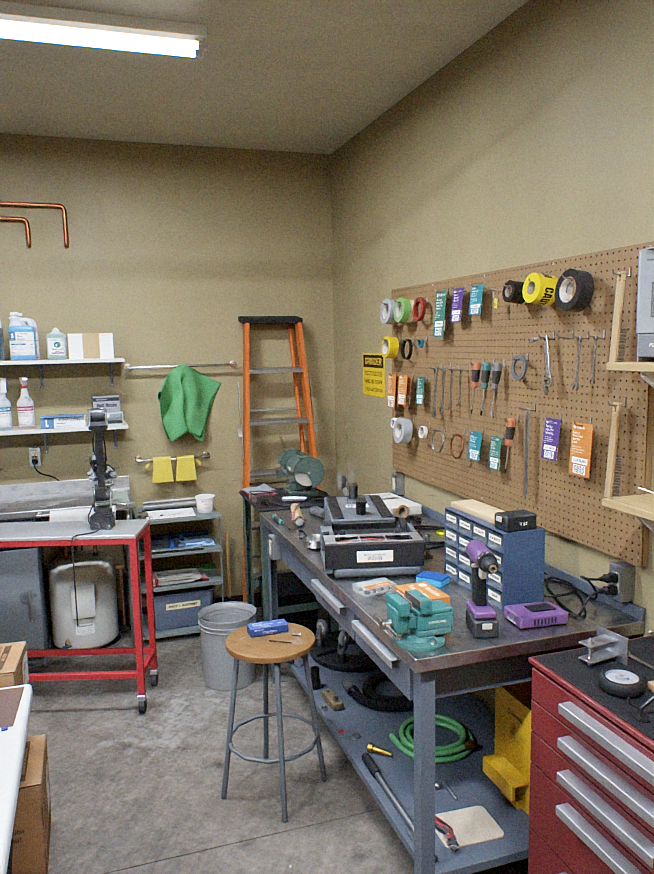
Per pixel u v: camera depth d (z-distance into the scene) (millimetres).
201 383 4463
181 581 4229
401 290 3623
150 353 4371
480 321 2923
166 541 4419
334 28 2731
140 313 4325
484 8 2590
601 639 1897
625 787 1581
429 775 2035
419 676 1993
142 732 3263
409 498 3733
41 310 4152
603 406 2257
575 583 2461
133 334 4327
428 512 3509
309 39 2826
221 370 4518
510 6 2579
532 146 2565
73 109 3605
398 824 2308
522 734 2343
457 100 3039
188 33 2660
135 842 2542
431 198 3313
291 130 4035
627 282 2126
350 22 2683
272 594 3703
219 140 4206
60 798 2798
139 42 2633
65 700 3572
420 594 2053
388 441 3961
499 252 2806
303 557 2928
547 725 1878
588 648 1983
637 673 1759
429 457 3438
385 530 2806
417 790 2053
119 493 4180
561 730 1821
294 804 2734
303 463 3888
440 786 2500
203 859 2452
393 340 3610
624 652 1877
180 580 4236
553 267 2453
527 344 2624
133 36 2615
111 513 3427
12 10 2475
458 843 2209
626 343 2145
